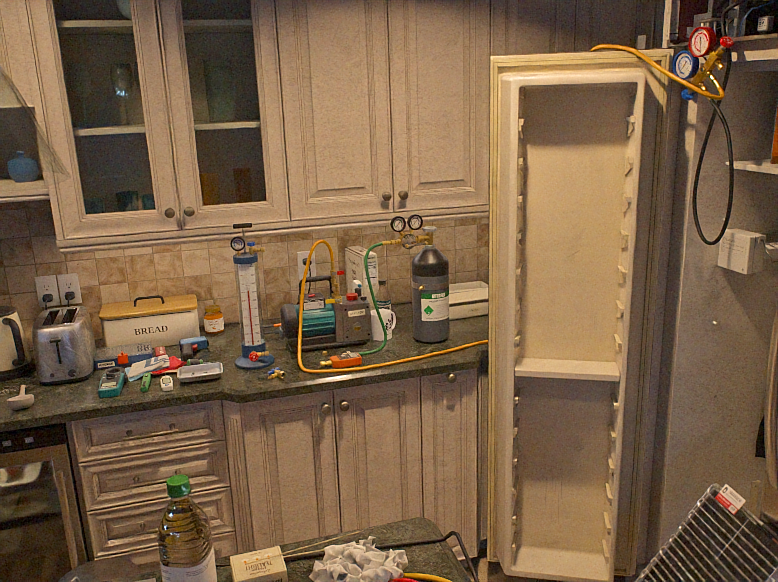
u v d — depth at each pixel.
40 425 2.115
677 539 2.101
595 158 2.172
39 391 2.265
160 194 2.340
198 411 2.281
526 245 2.290
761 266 2.161
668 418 2.383
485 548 2.886
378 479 2.471
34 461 2.164
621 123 2.129
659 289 2.312
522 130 2.146
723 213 2.219
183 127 2.310
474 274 3.124
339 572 1.268
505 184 2.183
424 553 1.419
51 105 2.187
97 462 2.222
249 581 1.301
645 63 2.070
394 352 2.495
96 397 2.205
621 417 2.263
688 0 2.077
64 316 2.389
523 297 2.339
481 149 2.626
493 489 2.542
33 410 2.128
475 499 2.608
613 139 2.146
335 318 2.518
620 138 2.141
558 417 2.429
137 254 2.696
